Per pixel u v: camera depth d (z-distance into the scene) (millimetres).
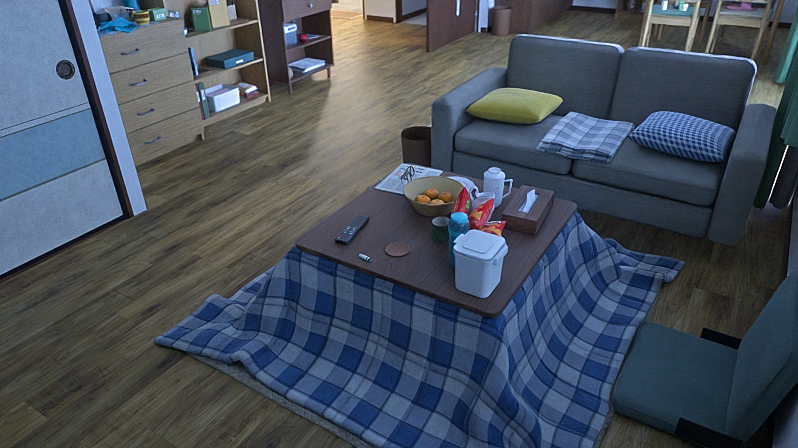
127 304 2393
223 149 3777
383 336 1944
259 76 4513
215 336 2112
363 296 1959
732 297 2348
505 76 3368
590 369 1978
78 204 2781
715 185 2394
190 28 4043
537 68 3215
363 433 1770
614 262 2349
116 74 3249
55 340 2212
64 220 2742
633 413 1801
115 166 2866
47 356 2137
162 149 3639
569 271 2204
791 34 4505
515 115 2861
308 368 2009
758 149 2308
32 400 1954
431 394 1844
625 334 2103
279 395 1943
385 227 2135
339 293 2018
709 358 1942
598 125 2930
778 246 2661
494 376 1686
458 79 4991
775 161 2801
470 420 1706
